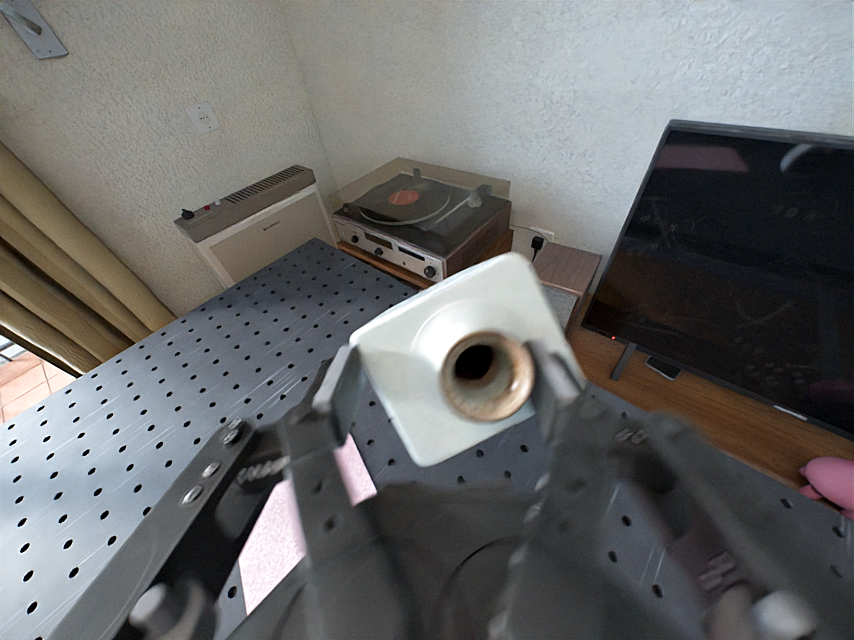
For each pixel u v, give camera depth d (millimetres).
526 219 1041
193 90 1047
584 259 753
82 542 451
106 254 909
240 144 1222
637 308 705
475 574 56
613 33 635
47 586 418
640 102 676
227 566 76
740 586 60
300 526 59
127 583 56
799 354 556
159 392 624
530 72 772
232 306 784
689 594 351
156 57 948
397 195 1017
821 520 382
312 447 82
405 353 136
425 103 1011
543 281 717
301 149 1418
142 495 489
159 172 1068
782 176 436
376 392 573
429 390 136
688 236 555
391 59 990
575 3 643
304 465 71
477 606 52
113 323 980
